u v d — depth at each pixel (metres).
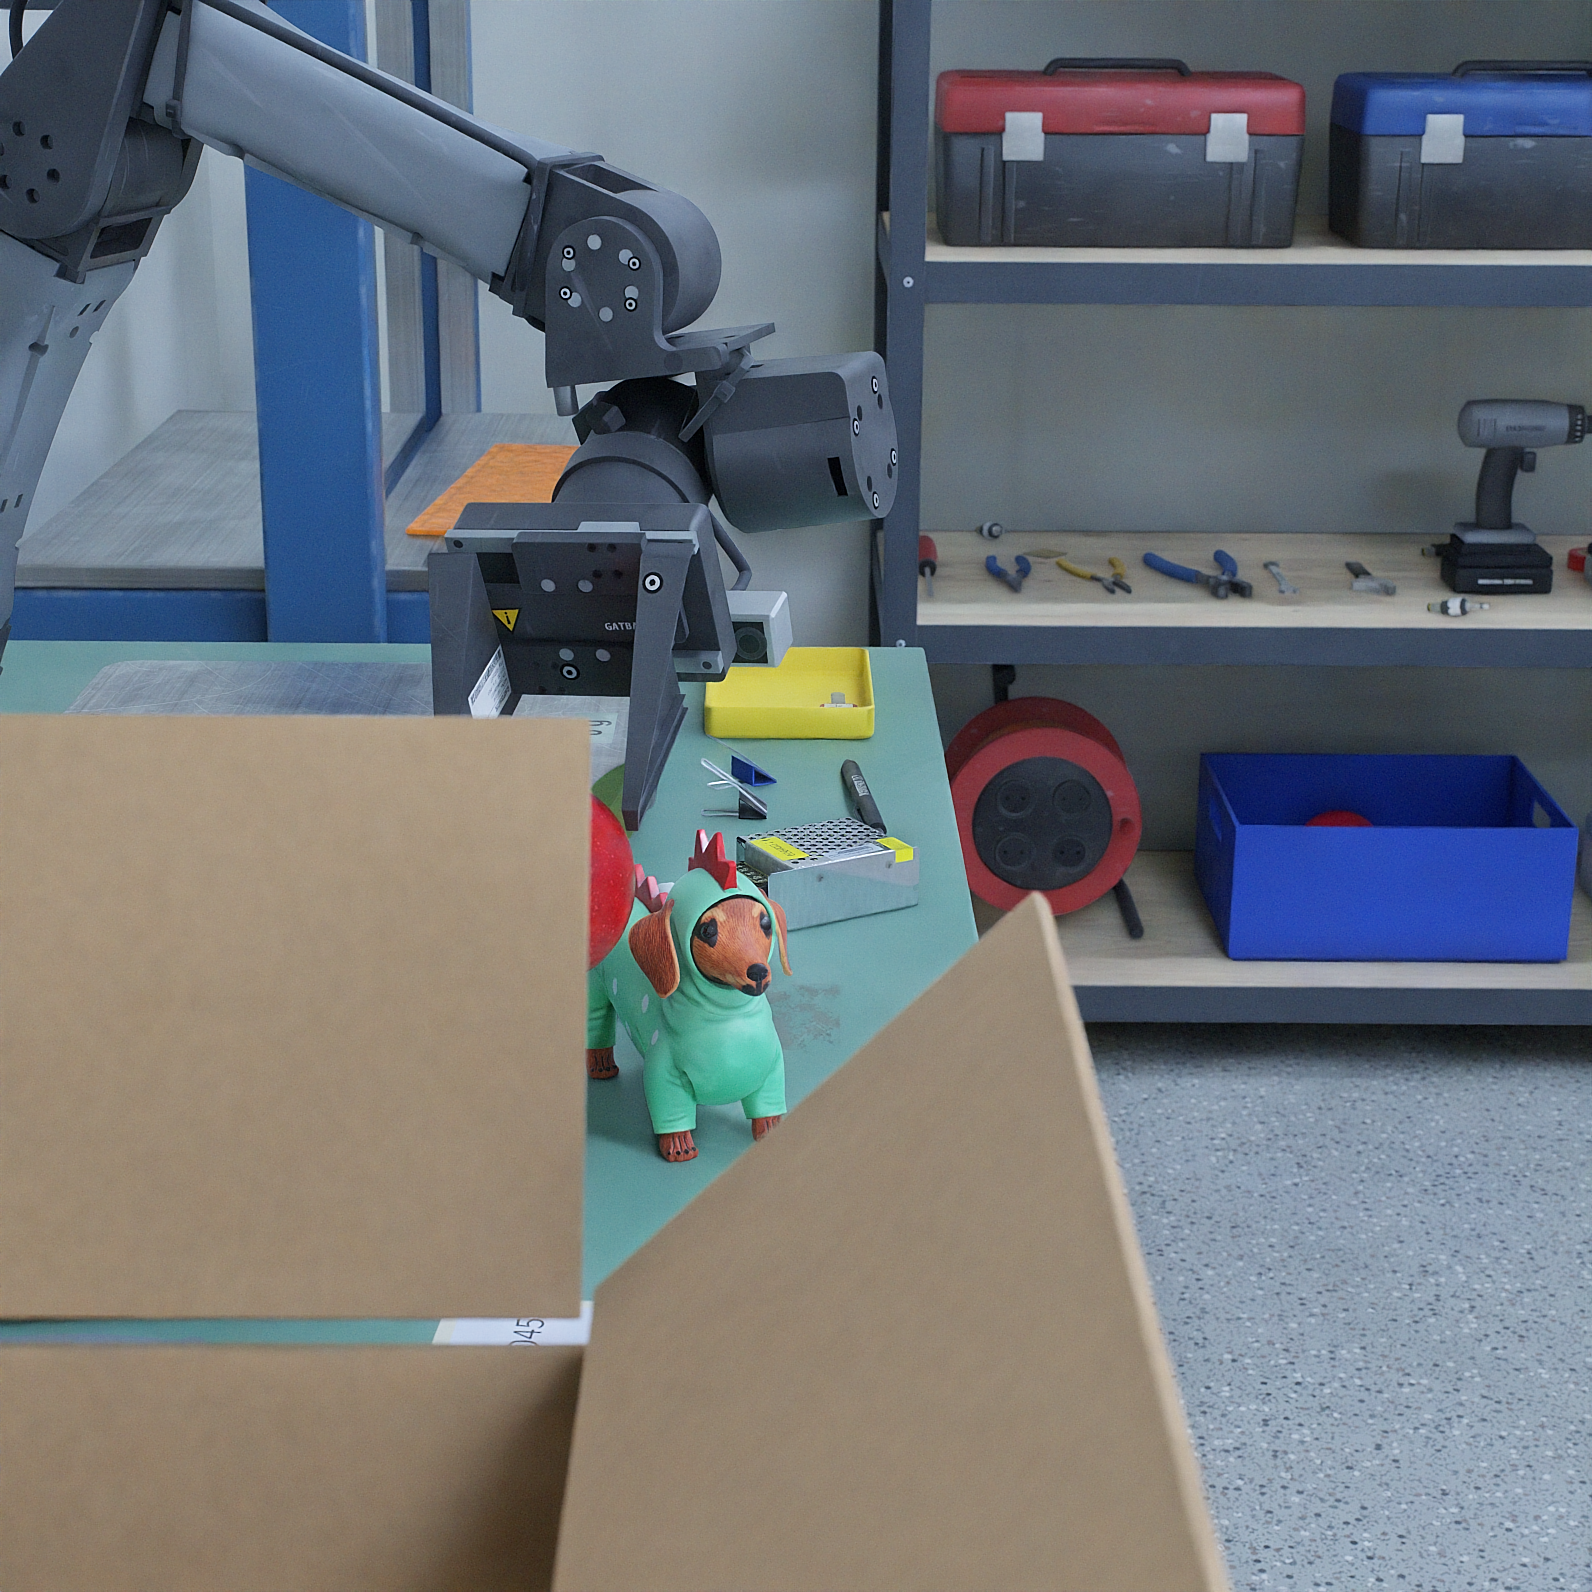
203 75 1.142
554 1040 0.563
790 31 3.491
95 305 1.222
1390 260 3.059
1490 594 3.305
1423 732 3.770
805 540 3.685
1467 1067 3.366
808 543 3.687
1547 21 3.494
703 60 3.501
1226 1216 2.980
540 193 1.104
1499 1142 3.164
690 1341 0.493
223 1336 0.972
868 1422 0.413
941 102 3.154
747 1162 0.541
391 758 0.570
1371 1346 2.716
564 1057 0.562
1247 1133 3.180
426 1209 0.558
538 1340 0.968
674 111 3.519
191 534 2.402
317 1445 0.563
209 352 3.543
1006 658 3.159
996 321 3.600
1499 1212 2.996
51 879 0.566
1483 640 3.157
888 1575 0.373
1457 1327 2.754
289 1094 0.561
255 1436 0.563
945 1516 0.373
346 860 0.567
